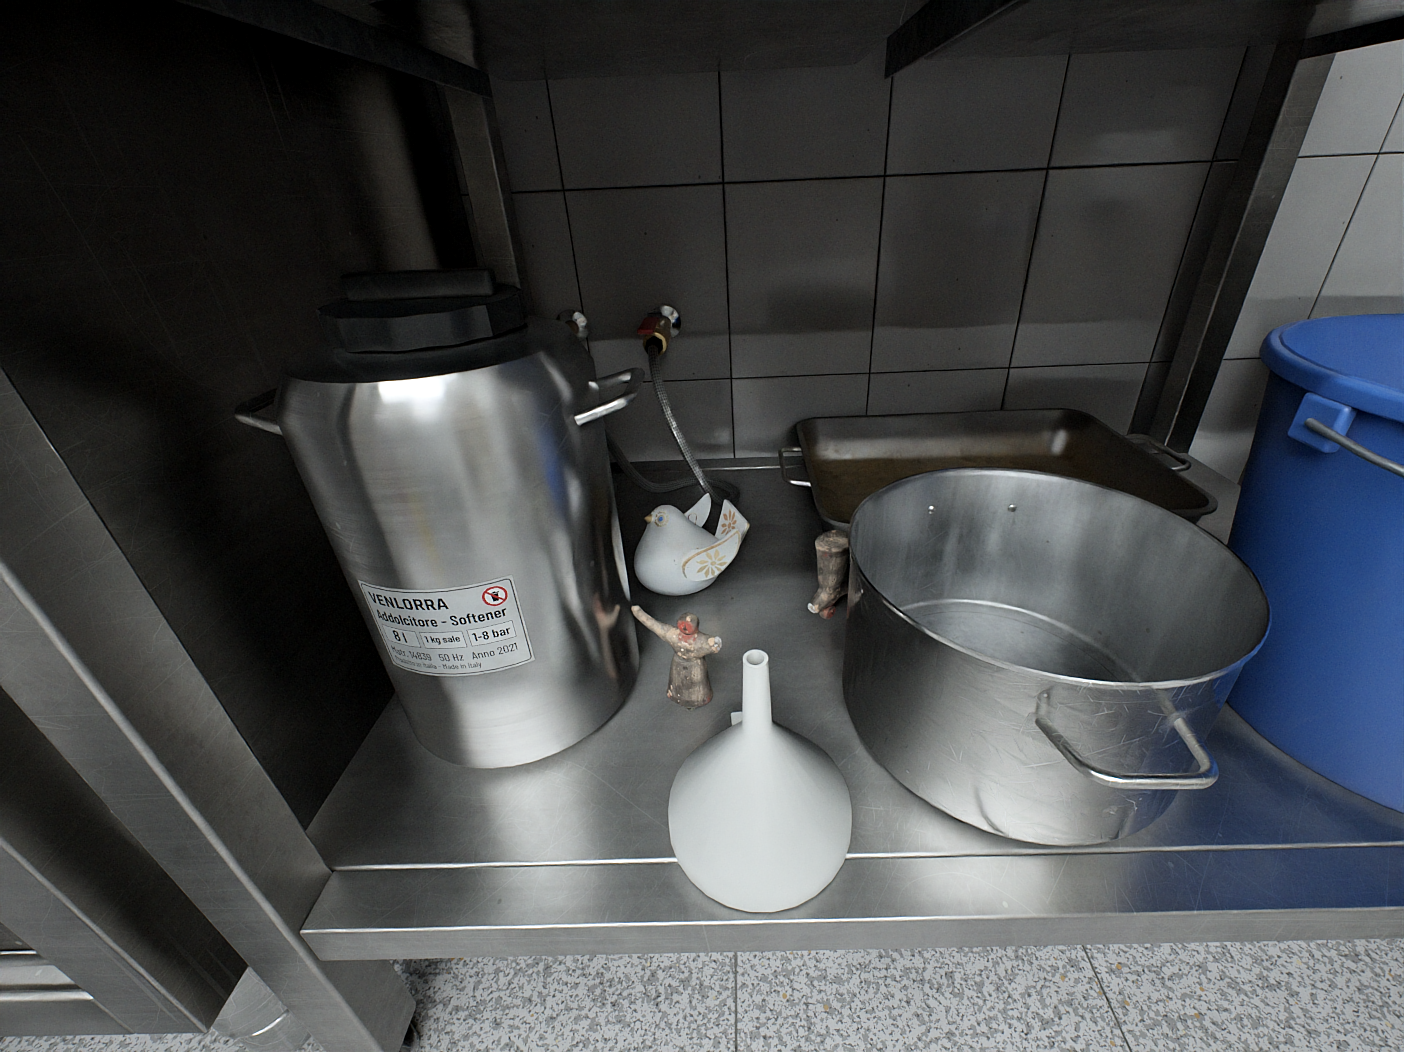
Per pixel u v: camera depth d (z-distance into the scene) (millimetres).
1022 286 803
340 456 310
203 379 373
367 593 363
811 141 721
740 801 345
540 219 763
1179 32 525
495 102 702
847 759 432
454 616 359
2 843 266
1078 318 824
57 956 314
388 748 456
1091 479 788
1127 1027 463
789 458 889
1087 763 286
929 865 364
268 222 430
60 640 232
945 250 781
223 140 394
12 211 277
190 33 373
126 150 331
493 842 388
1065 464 830
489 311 337
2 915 294
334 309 338
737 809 345
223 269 391
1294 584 384
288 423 315
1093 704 304
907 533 522
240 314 403
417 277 348
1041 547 520
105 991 334
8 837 268
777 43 496
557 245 778
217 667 376
